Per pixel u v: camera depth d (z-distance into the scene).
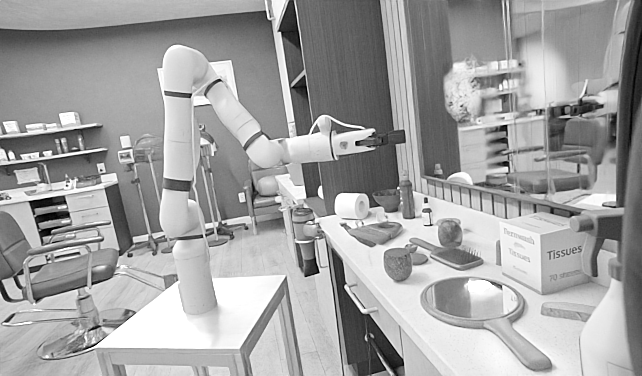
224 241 4.198
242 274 3.158
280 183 2.811
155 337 0.948
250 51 4.659
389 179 1.560
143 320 1.053
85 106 4.363
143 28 4.367
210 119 4.681
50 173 4.390
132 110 4.479
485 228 1.019
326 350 1.923
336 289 1.587
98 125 4.284
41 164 4.063
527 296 0.691
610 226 0.352
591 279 0.709
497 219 0.961
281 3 1.566
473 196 1.064
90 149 4.259
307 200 1.922
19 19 3.877
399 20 1.318
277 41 4.483
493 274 0.803
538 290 0.691
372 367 1.685
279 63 4.652
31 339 2.523
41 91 4.245
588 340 0.390
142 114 4.509
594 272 0.367
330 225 1.379
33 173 4.349
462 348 0.572
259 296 1.104
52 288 2.152
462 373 0.517
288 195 2.534
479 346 0.570
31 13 3.740
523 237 0.708
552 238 0.672
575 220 0.361
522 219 0.761
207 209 4.839
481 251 0.937
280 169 4.767
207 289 1.051
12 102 4.207
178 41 4.470
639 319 0.146
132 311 2.665
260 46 4.675
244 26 4.600
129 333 0.987
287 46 1.857
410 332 0.666
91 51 4.288
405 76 1.343
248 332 0.910
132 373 1.949
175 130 0.928
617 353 0.368
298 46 1.868
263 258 3.484
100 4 3.655
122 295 3.069
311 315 2.303
